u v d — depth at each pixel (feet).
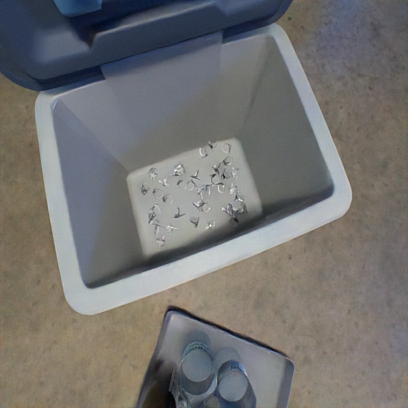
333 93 2.048
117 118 1.134
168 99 1.148
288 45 0.967
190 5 0.753
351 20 2.214
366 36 2.182
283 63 0.963
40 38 0.706
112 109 1.067
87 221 0.926
